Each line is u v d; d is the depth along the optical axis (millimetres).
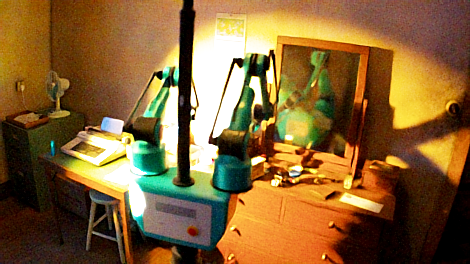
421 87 1780
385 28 1786
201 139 2518
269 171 2008
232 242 2037
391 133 1922
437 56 1697
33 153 2567
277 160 2171
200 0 2234
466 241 2353
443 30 1644
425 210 1932
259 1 2063
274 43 2096
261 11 2076
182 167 1345
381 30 1799
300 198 1747
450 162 1784
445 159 1810
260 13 2082
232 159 1313
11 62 2679
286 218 1831
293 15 1997
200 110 2457
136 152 1393
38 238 2389
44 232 2474
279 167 2074
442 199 1852
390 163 1967
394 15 1745
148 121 1388
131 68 2641
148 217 1391
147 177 1403
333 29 1917
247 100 1380
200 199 1304
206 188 1353
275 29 2069
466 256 2430
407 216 1994
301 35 2009
